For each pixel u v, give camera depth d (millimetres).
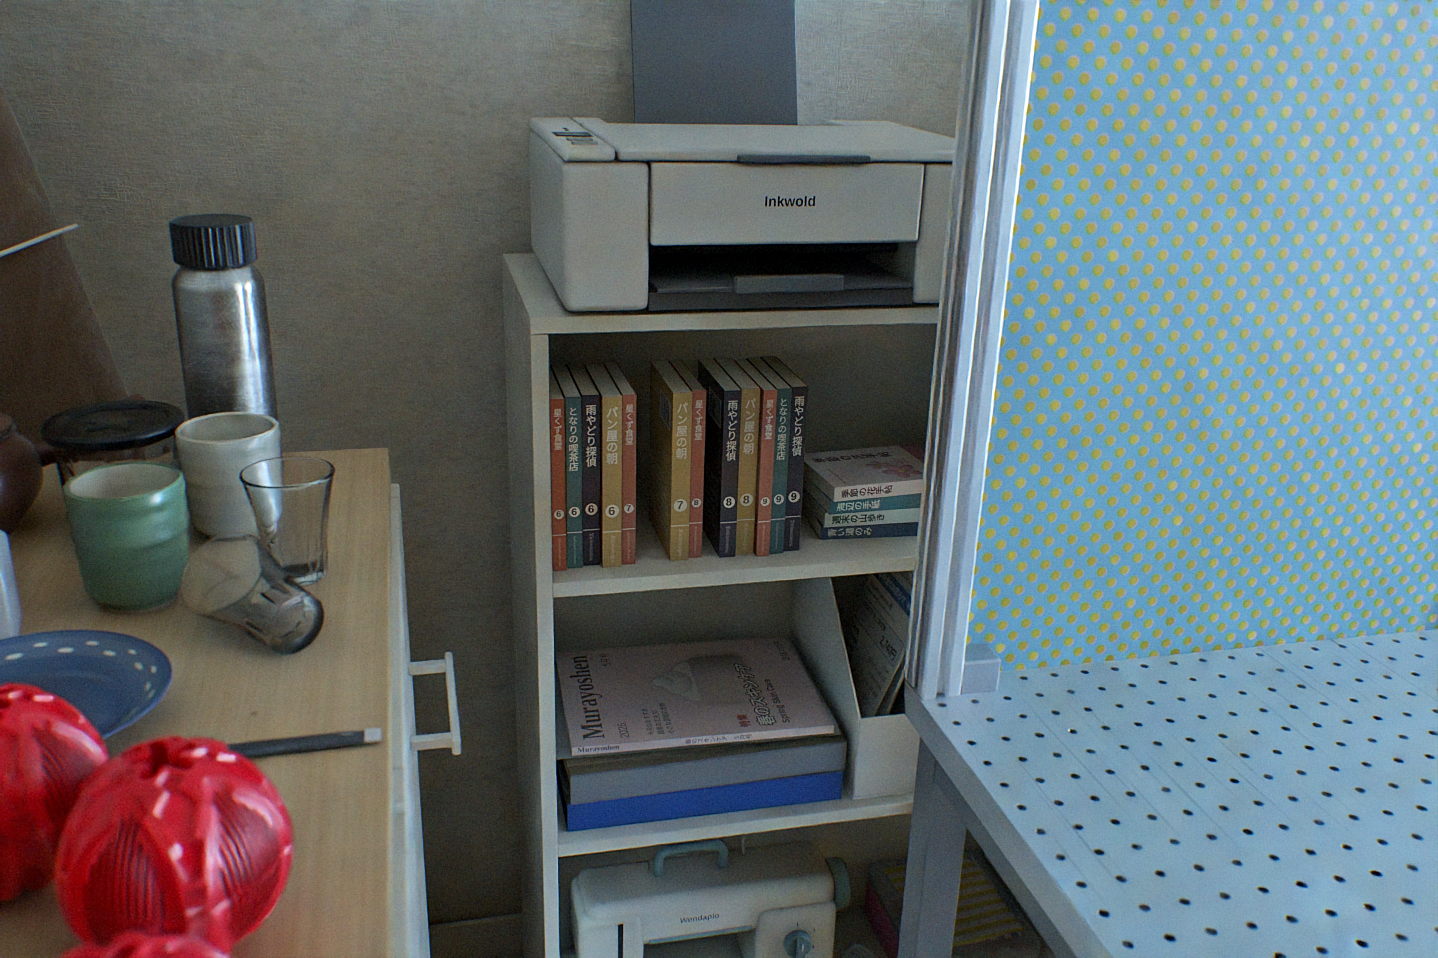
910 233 1153
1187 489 931
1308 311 901
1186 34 805
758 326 1158
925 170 1139
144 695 680
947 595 887
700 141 1133
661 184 1083
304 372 1390
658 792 1343
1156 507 931
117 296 1317
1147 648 976
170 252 1314
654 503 1327
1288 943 680
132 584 779
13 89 1227
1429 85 859
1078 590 941
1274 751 862
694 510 1253
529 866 1504
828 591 1443
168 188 1292
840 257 1277
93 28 1225
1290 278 888
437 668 966
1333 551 986
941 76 1443
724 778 1359
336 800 621
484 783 1631
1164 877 729
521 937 1722
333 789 630
